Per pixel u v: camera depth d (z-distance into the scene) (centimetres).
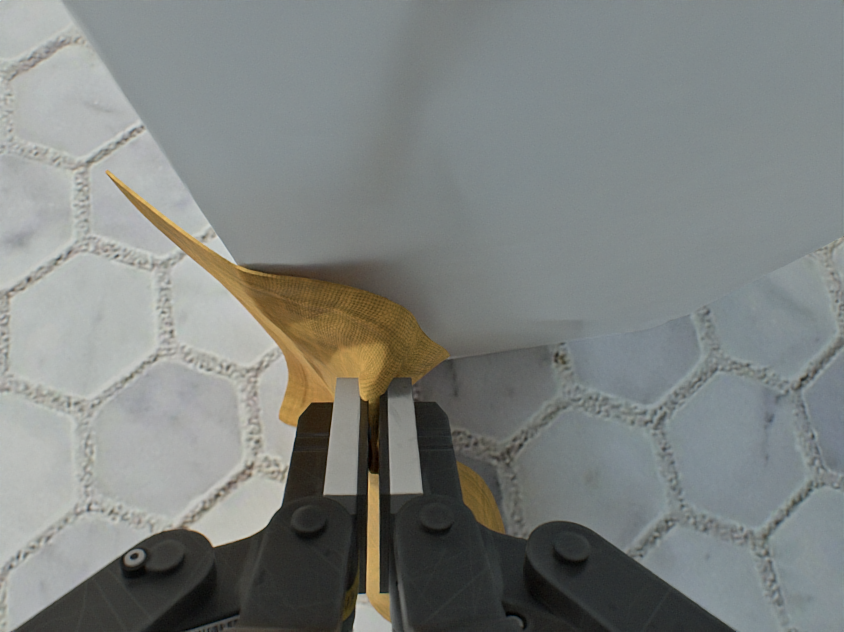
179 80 5.7
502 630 6.7
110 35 5.2
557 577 7.9
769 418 26.2
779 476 25.6
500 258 12.1
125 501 24.1
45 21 29.5
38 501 23.9
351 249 10.2
